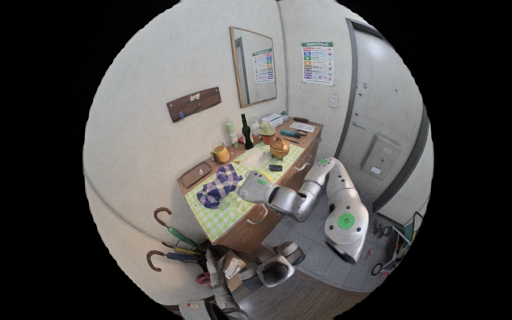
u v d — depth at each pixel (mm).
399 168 526
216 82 491
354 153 956
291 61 769
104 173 152
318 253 737
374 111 585
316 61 626
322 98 813
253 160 582
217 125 622
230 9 219
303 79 820
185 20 143
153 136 357
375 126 642
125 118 212
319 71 672
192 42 269
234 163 584
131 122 244
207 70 418
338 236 98
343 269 499
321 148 1110
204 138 589
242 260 671
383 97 441
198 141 566
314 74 721
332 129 908
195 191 450
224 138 700
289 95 1029
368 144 781
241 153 653
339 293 279
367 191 971
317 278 525
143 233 357
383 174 668
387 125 528
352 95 595
